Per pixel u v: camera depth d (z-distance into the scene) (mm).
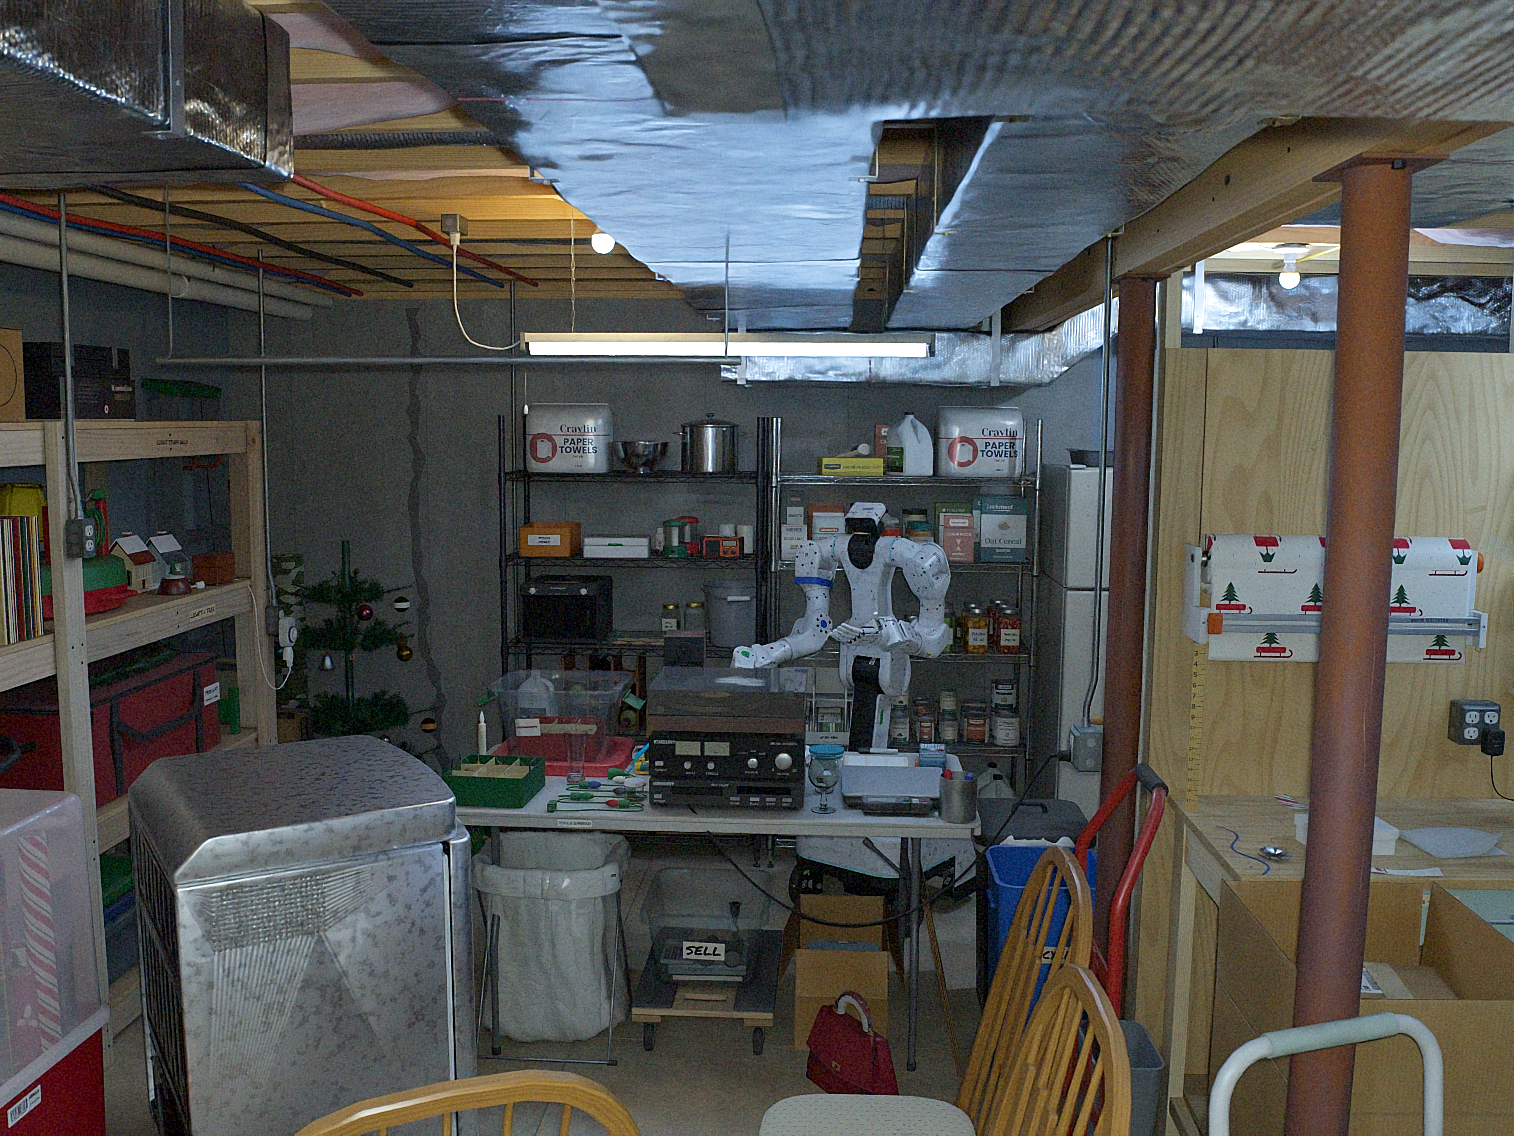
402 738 5808
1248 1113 2274
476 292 5622
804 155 1755
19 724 3548
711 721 3553
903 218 3661
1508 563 3109
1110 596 3220
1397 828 2937
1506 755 3162
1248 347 5396
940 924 4708
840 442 5543
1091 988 1779
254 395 5672
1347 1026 1788
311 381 5649
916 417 5512
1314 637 3012
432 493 5673
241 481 4550
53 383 3426
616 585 5671
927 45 638
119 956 3788
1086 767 3232
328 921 2737
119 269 3953
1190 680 3188
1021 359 4989
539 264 5059
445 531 5689
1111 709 3233
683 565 5643
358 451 5672
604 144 1701
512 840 3908
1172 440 3125
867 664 4666
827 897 4134
